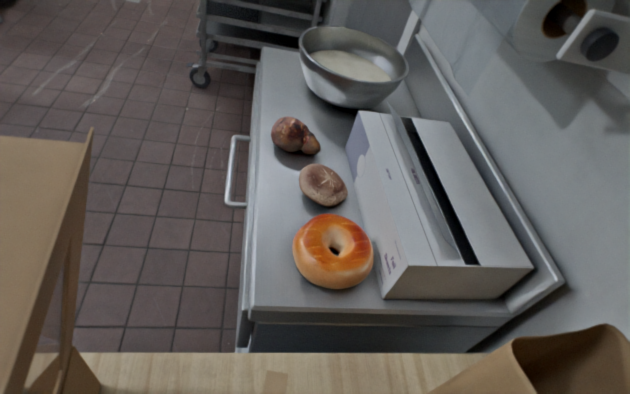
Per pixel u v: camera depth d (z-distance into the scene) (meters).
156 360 0.353
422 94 0.772
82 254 1.346
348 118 0.708
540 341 0.238
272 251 0.465
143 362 0.349
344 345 0.516
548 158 0.486
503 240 0.456
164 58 2.339
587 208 0.426
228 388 0.350
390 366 0.399
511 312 0.478
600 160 0.416
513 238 0.462
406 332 0.497
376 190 0.494
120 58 2.232
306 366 0.380
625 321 0.375
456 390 0.263
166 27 2.612
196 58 2.423
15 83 1.879
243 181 1.769
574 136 0.451
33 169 0.115
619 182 0.393
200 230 1.528
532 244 0.455
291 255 0.468
